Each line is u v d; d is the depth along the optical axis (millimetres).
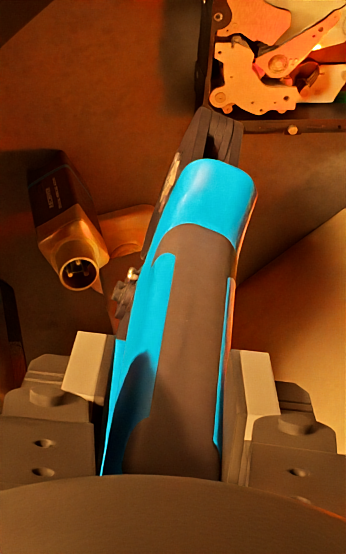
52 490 96
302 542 91
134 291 318
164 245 274
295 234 754
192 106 694
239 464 198
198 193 284
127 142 698
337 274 724
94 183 708
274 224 747
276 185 732
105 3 651
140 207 718
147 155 705
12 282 733
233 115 681
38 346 762
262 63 661
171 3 658
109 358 215
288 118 684
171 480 97
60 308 750
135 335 255
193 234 276
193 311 250
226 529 90
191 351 238
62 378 215
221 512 93
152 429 214
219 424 224
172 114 694
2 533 90
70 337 763
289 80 682
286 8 648
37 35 653
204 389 229
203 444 215
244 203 287
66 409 185
